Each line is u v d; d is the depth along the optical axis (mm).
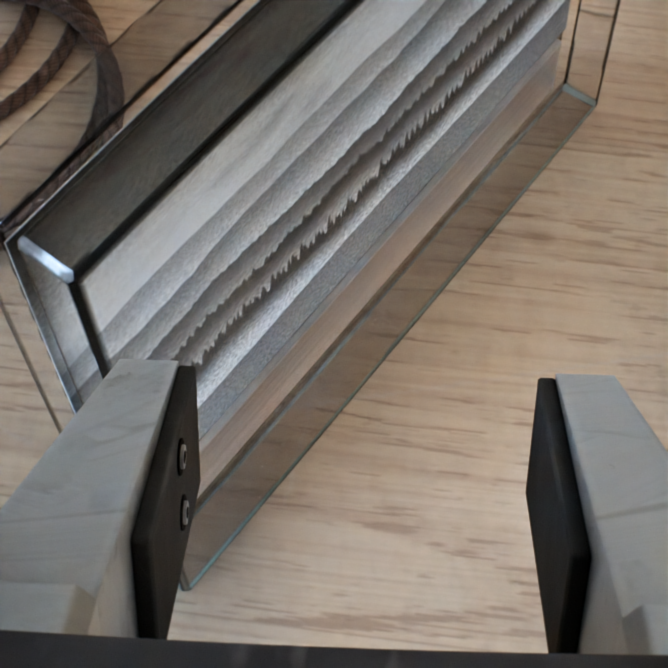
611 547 112
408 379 273
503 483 262
